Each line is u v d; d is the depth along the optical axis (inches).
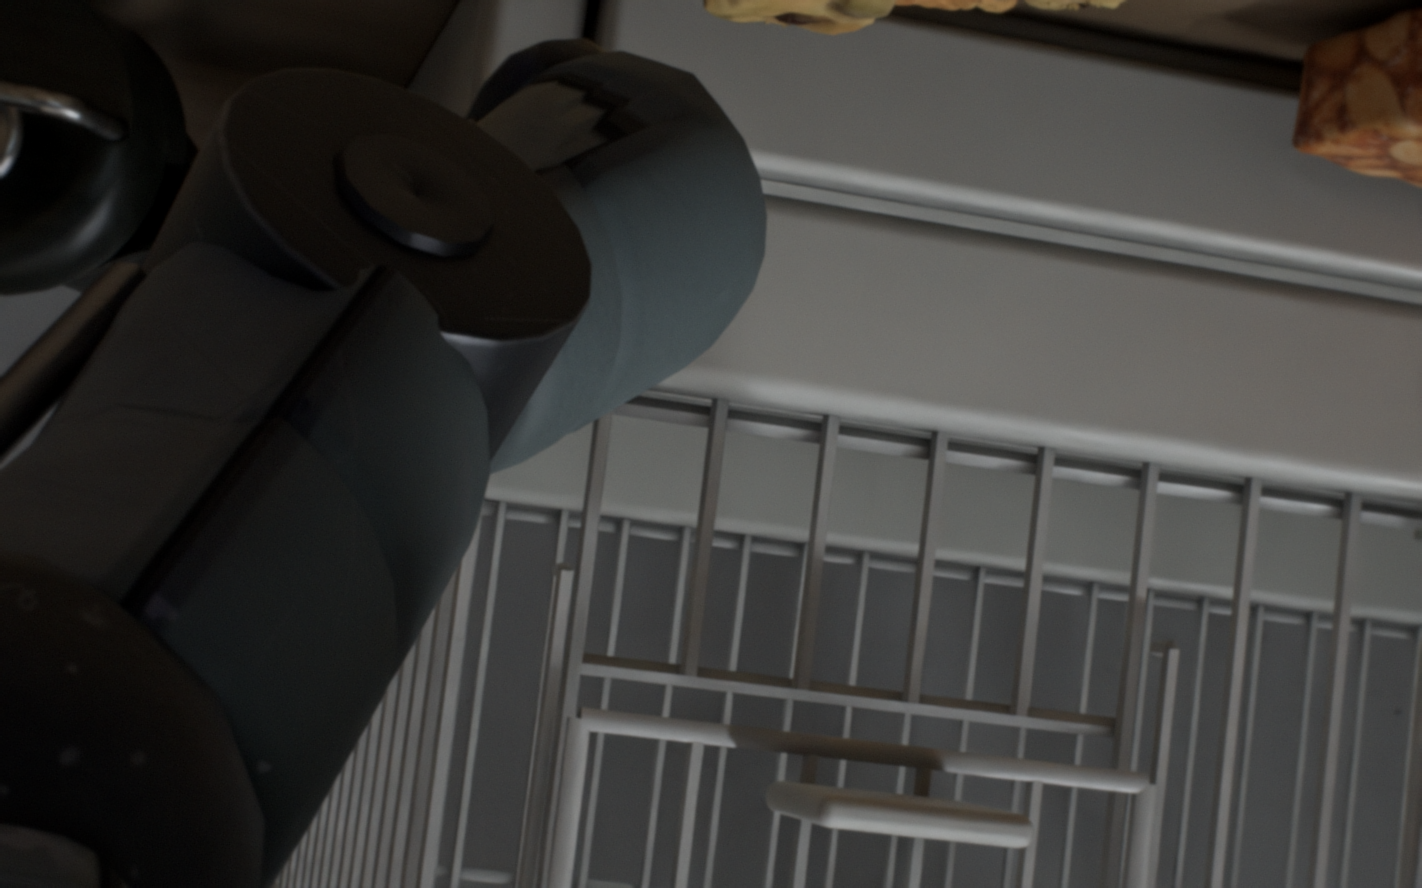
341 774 14.54
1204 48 11.85
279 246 3.59
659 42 10.99
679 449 20.95
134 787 2.67
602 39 11.00
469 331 3.66
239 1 13.17
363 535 3.26
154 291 3.62
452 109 11.92
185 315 3.51
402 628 3.44
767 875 21.08
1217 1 11.08
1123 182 11.48
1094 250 11.66
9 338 23.73
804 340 11.23
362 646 3.23
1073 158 11.43
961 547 21.50
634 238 4.24
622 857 25.21
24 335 23.77
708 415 11.38
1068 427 11.53
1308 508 12.09
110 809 2.63
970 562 21.59
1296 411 11.80
